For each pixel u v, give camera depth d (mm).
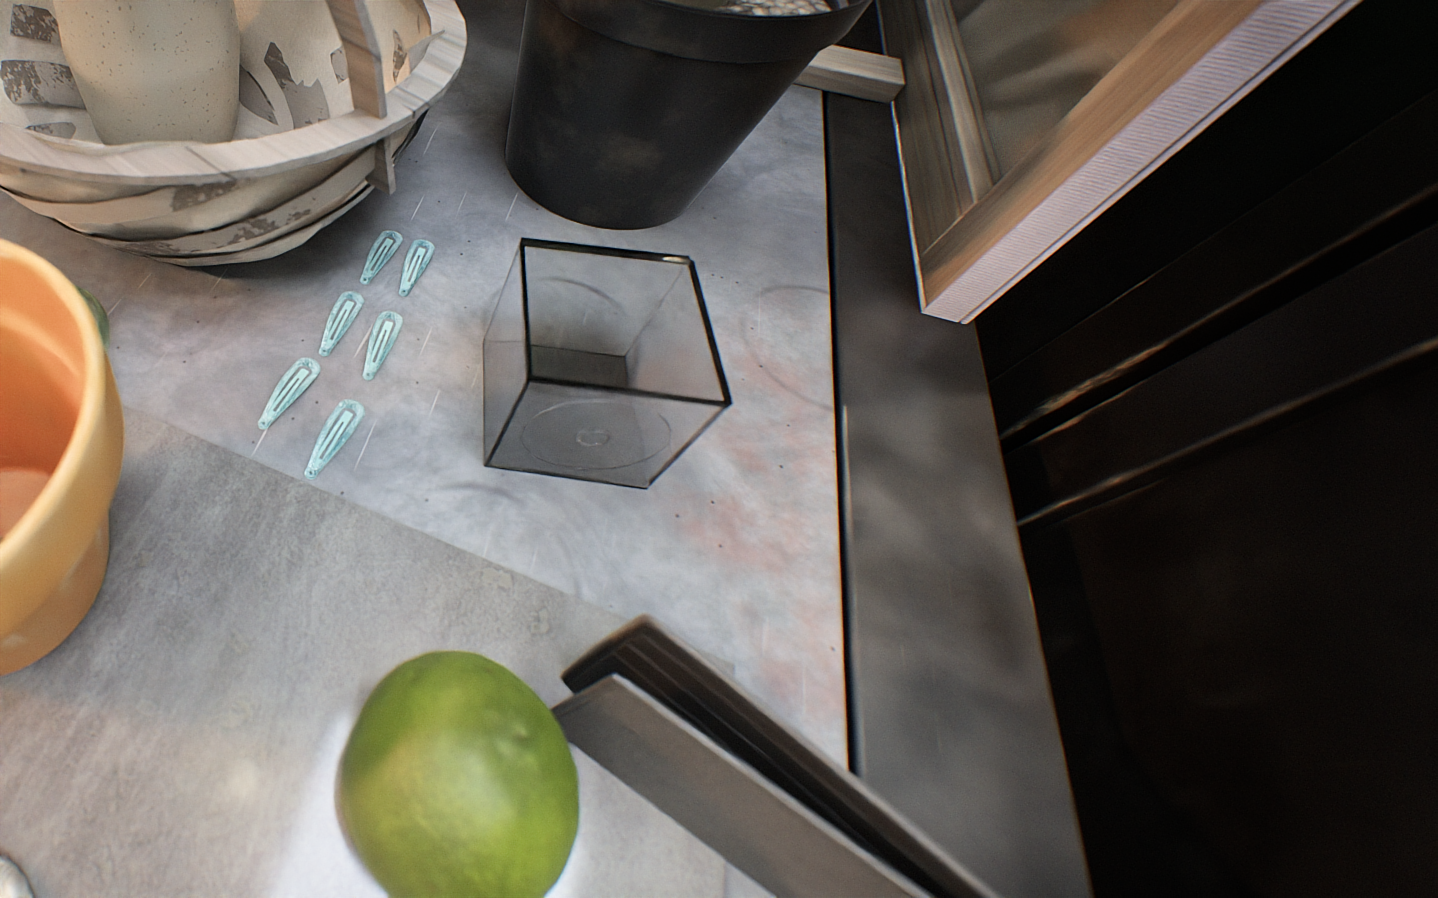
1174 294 326
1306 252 278
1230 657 243
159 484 303
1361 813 200
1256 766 226
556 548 289
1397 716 199
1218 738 238
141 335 358
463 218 417
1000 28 425
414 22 359
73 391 232
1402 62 276
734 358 353
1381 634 209
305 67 439
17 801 231
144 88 360
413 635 265
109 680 254
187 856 222
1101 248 386
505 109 489
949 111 417
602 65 330
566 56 343
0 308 236
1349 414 235
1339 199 274
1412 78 271
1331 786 207
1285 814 215
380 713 198
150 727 245
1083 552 310
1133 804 256
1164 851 241
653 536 293
